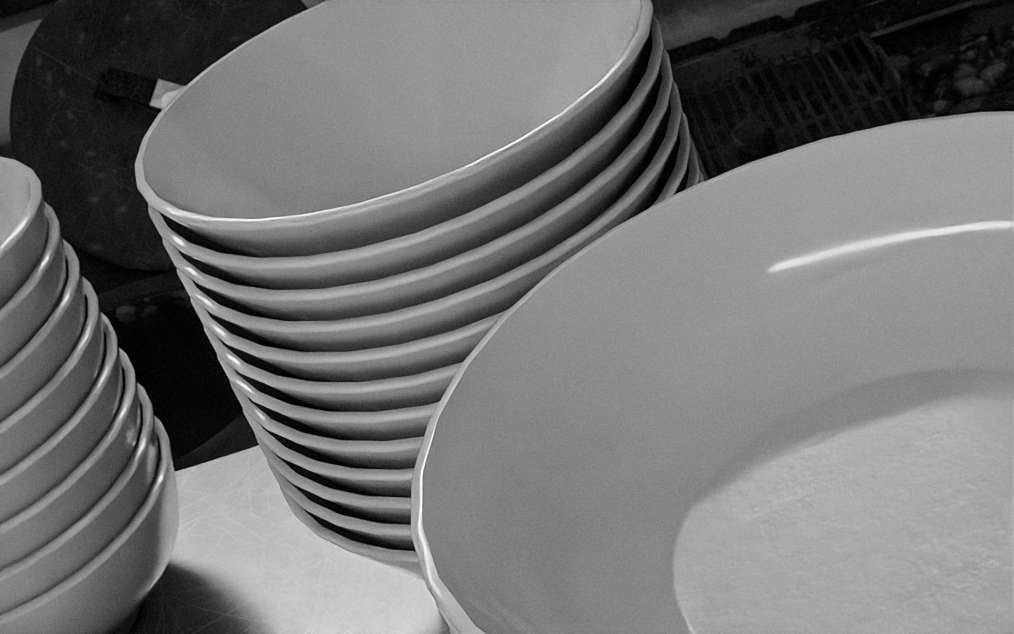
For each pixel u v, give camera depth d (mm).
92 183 2286
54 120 2307
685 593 384
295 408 511
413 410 493
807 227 438
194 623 638
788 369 429
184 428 2442
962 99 2270
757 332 436
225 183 546
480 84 575
